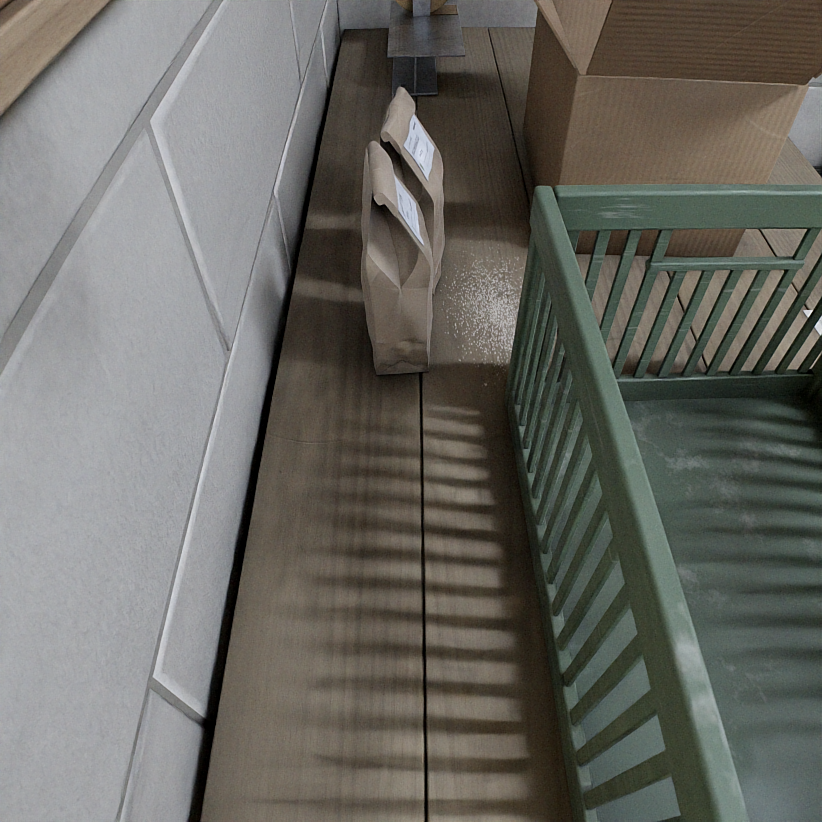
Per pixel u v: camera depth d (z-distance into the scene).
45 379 0.240
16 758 0.213
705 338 0.493
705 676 0.201
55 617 0.243
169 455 0.365
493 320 0.628
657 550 0.230
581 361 0.303
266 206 0.605
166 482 0.360
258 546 0.474
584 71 0.810
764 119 0.561
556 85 0.634
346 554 0.469
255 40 0.557
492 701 0.401
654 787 0.359
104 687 0.280
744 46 0.489
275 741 0.387
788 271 0.440
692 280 0.666
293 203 0.741
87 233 0.273
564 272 0.334
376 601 0.446
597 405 0.280
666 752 0.210
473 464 0.519
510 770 0.375
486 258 0.693
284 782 0.372
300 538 0.478
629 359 0.593
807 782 0.357
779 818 0.346
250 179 0.544
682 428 0.530
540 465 0.427
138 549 0.321
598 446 0.281
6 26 0.185
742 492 0.488
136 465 0.321
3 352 0.217
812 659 0.404
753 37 0.478
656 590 0.221
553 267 0.350
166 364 0.361
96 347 0.280
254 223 0.559
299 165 0.780
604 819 0.350
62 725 0.244
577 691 0.396
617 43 0.495
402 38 0.953
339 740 0.387
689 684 0.199
